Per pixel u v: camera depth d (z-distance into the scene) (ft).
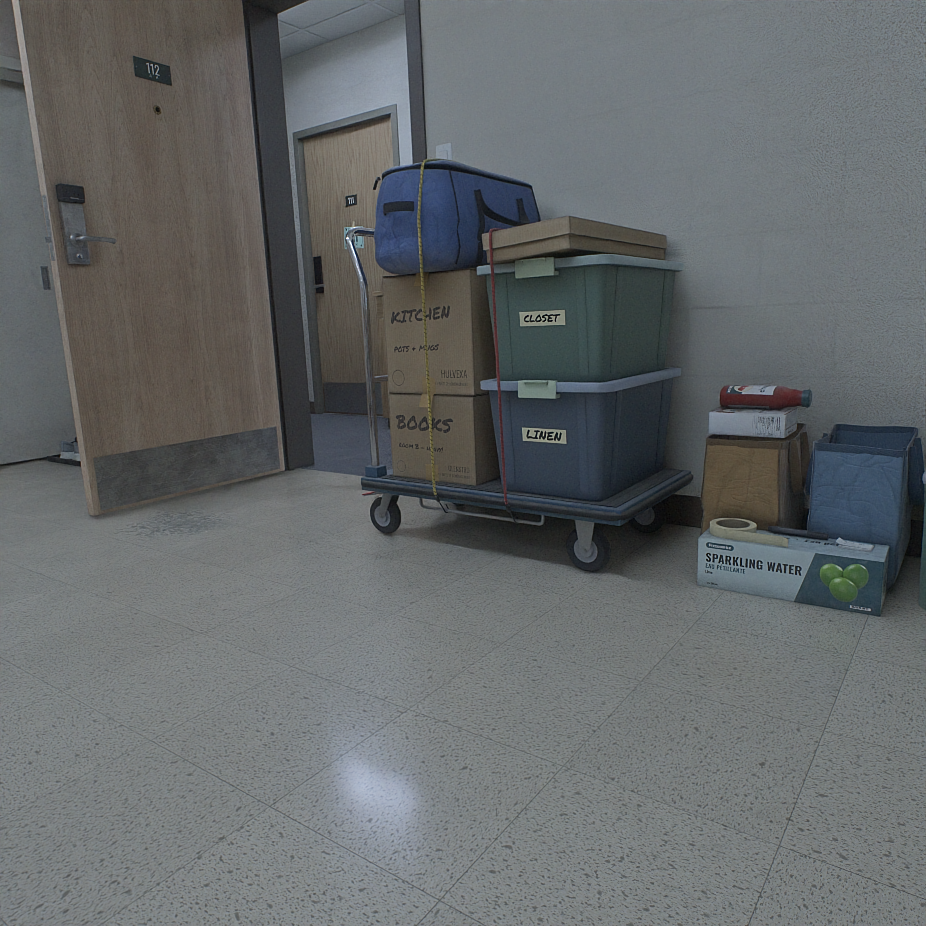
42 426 13.174
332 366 18.131
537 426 6.114
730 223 6.660
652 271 6.263
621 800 3.257
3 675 4.727
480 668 4.555
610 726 3.850
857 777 3.349
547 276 5.778
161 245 9.067
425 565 6.548
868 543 5.331
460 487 6.717
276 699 4.275
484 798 3.309
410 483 7.015
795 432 6.551
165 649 5.018
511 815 3.188
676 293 7.071
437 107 8.291
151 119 8.823
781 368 6.630
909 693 4.055
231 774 3.567
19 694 4.464
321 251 17.621
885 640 4.710
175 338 9.331
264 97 10.331
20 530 8.338
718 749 3.608
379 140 15.953
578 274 5.610
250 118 9.972
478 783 3.419
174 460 9.463
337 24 15.223
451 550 6.951
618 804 3.231
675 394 7.263
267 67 10.330
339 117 16.339
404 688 4.343
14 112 12.373
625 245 6.218
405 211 6.287
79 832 3.193
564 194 7.571
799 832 3.012
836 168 6.085
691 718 3.894
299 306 11.179
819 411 6.509
